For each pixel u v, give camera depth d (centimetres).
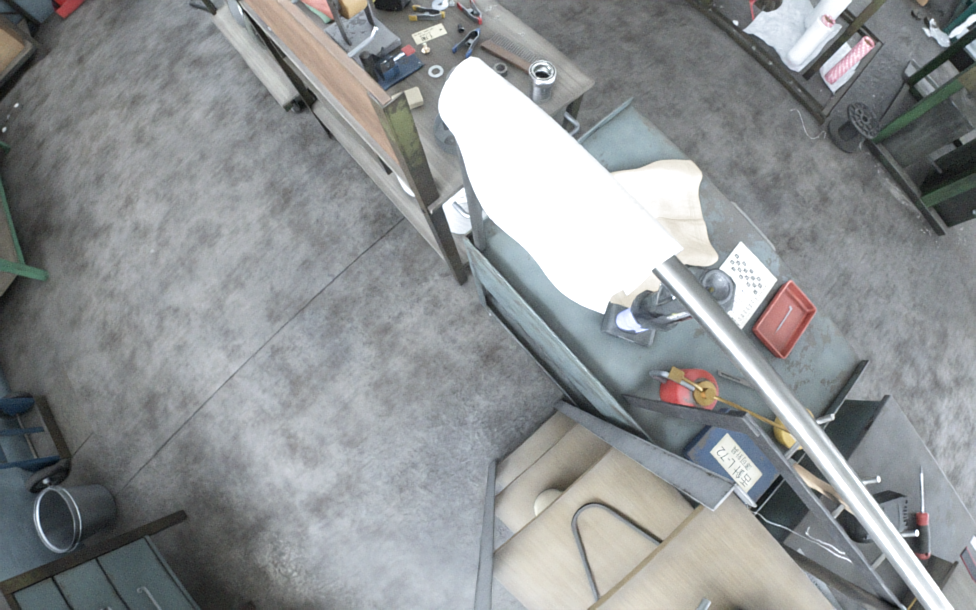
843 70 168.4
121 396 151.6
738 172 169.9
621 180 75.2
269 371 154.5
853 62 161.1
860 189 169.2
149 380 153.2
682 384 61.5
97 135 177.4
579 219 26.2
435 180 83.3
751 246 75.5
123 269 162.7
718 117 175.1
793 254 162.9
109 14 196.0
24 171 174.9
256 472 146.9
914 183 170.5
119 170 172.7
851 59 160.5
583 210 25.8
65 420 148.2
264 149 172.7
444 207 116.8
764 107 176.8
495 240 75.7
